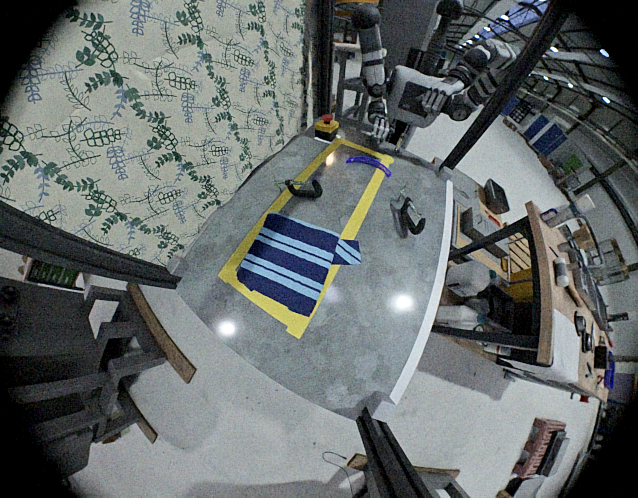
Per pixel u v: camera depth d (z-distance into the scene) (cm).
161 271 23.1
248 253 29.5
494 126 356.5
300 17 16.3
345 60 100.9
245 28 12.4
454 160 37.4
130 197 15.0
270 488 40.8
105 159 9.1
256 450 57.0
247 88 23.3
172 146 17.7
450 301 82.5
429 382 77.9
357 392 21.2
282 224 32.2
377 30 18.9
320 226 34.0
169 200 22.7
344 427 67.9
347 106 234.9
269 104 30.5
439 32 18.0
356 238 33.0
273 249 30.7
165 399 63.8
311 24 19.8
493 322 65.3
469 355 82.5
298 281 28.5
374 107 36.7
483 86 23.2
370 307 27.5
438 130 222.4
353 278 29.7
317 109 48.2
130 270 16.2
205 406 67.9
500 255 87.6
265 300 27.7
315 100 44.2
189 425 58.2
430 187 40.4
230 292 28.1
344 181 39.6
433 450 51.6
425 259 31.2
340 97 141.7
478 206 124.1
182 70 11.1
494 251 89.7
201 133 21.1
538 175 236.2
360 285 29.1
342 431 66.5
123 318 75.1
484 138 254.1
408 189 39.4
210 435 57.6
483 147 224.5
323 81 36.2
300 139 48.1
